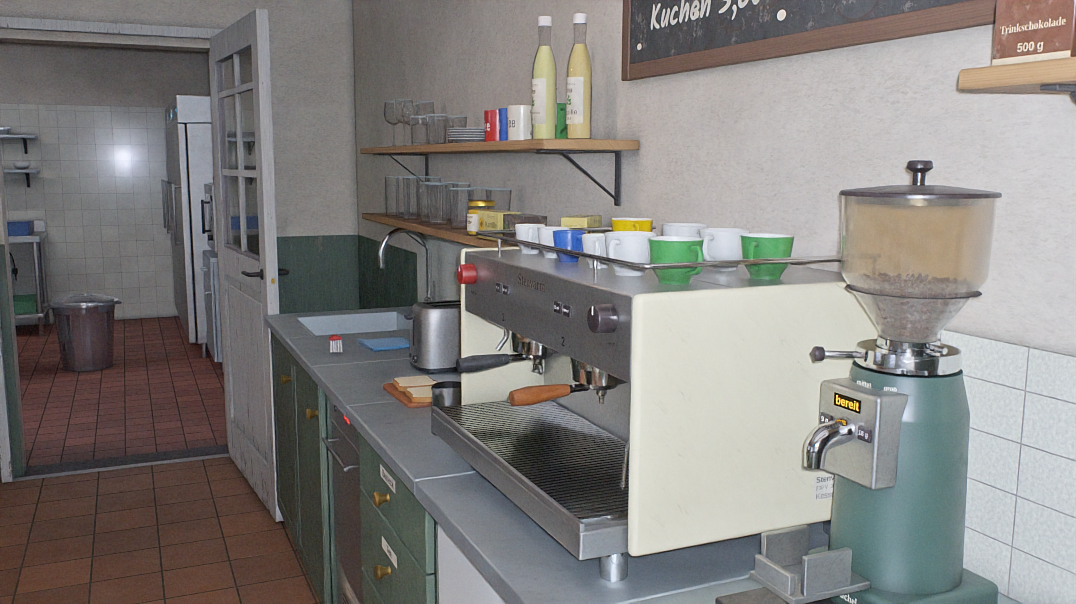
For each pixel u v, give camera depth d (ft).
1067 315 4.011
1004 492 4.309
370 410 7.516
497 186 10.051
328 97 15.739
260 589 10.842
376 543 7.306
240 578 11.125
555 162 8.670
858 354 4.123
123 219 28.777
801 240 5.567
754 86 5.895
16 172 26.645
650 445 4.275
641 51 7.015
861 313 4.674
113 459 15.526
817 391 4.630
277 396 11.989
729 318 4.353
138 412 18.423
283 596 10.670
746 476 4.525
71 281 28.435
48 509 13.295
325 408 9.277
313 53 15.541
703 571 4.583
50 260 28.126
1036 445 4.141
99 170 28.320
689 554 4.781
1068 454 4.001
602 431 5.755
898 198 3.817
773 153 5.760
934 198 3.708
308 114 15.646
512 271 5.503
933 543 3.966
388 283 14.501
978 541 4.459
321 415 9.266
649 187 7.143
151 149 28.819
